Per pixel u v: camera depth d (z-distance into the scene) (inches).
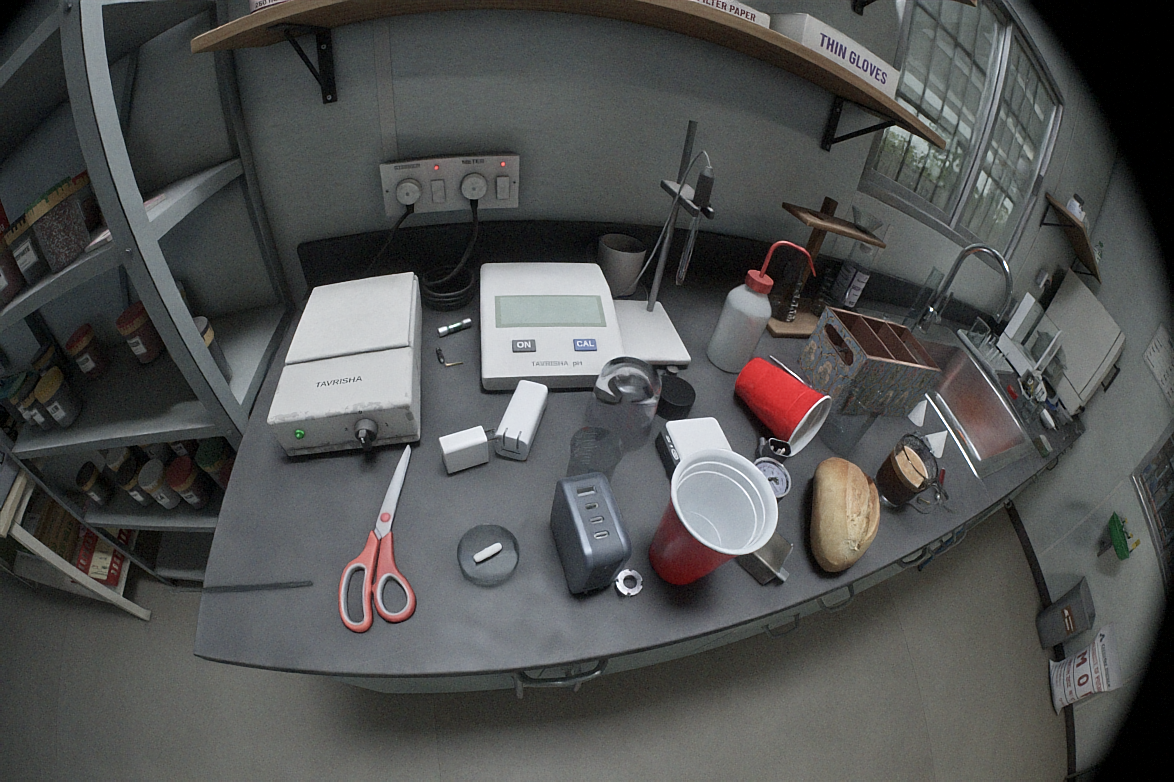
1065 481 33.12
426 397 20.15
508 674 24.51
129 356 24.39
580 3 11.95
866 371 17.92
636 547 15.55
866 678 37.32
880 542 15.34
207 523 29.61
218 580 13.33
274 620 12.73
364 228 25.29
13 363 21.12
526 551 15.35
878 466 18.42
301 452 16.97
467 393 20.40
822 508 14.35
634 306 24.59
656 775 33.37
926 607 42.38
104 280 20.91
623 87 19.30
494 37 16.22
